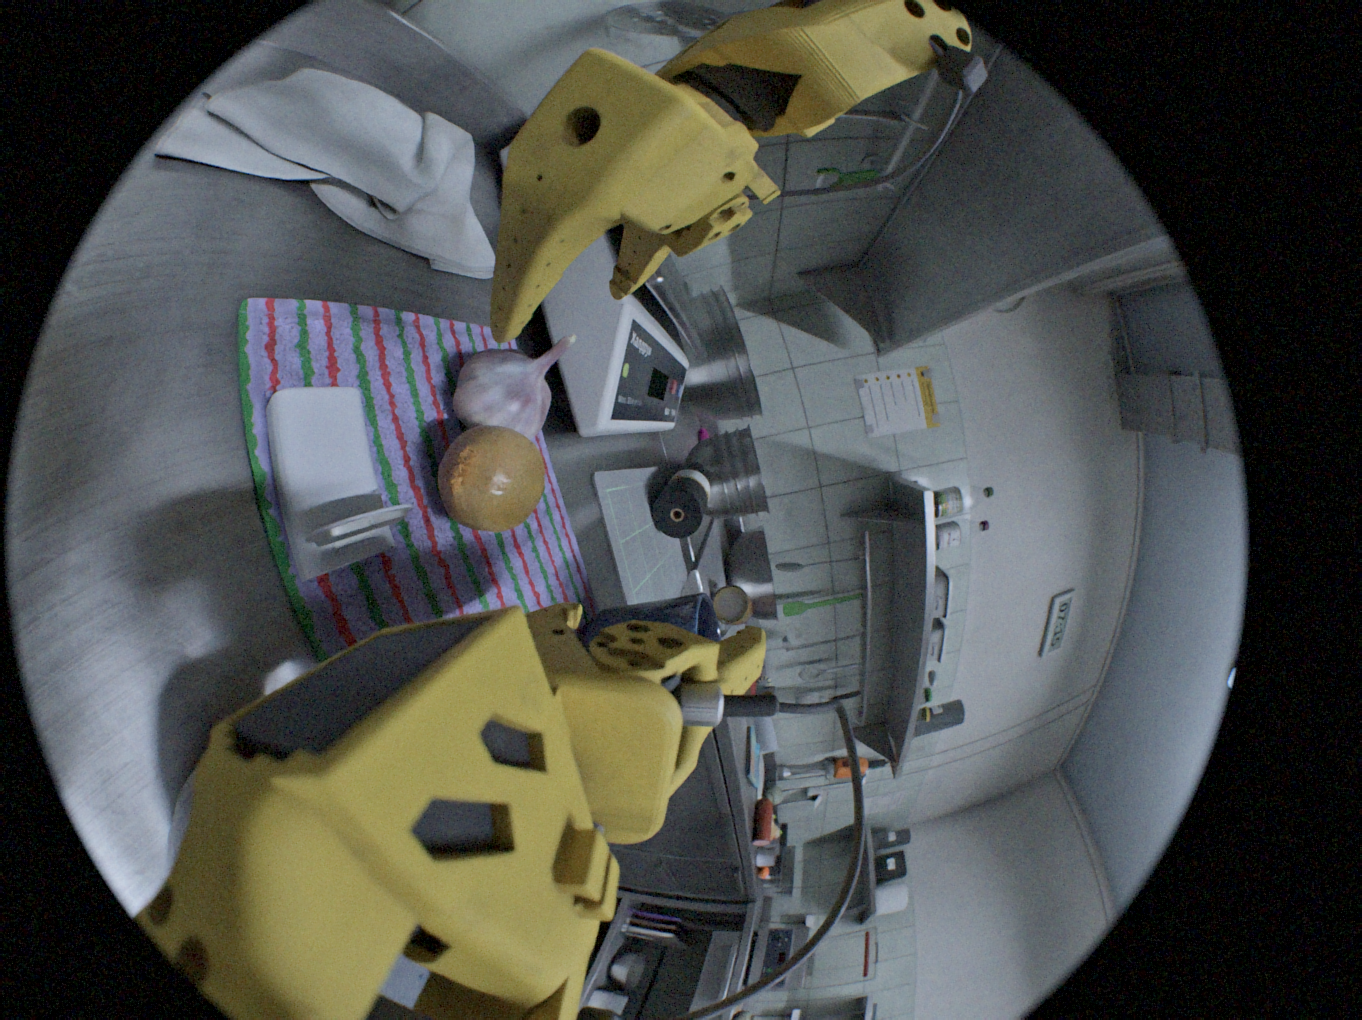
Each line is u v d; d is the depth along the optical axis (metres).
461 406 0.147
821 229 0.495
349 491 0.091
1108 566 0.562
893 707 1.100
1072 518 0.654
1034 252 0.124
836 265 0.678
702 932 1.199
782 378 0.996
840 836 1.499
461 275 0.177
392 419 0.127
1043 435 0.654
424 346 0.145
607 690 0.055
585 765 0.058
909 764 1.213
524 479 0.138
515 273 0.075
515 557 0.191
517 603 0.185
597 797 0.059
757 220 0.471
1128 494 0.429
